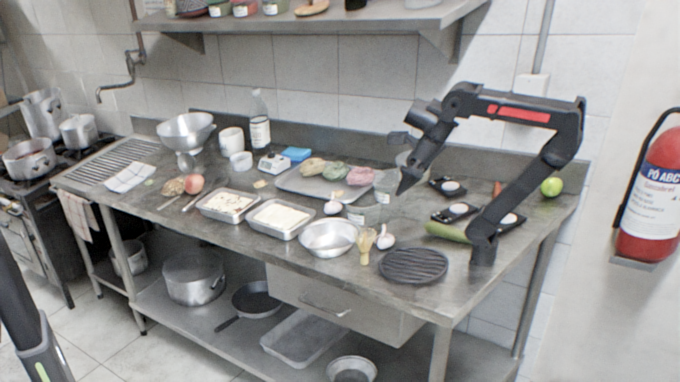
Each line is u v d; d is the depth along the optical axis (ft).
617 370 6.159
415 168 4.498
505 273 4.945
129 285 9.391
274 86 7.445
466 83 4.246
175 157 8.412
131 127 10.478
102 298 11.362
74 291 11.825
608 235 5.463
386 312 5.151
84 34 9.946
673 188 4.466
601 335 6.072
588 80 4.865
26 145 10.413
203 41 7.919
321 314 5.872
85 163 9.859
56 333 10.850
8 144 13.219
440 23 4.643
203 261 9.011
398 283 5.063
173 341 9.811
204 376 8.974
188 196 7.356
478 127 5.780
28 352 5.643
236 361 7.974
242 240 6.238
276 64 7.220
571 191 5.399
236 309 8.690
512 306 6.649
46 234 10.247
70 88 11.314
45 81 11.909
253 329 8.341
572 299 6.087
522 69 5.190
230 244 6.339
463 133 5.929
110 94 10.383
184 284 8.827
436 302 4.764
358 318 5.480
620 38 4.550
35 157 9.719
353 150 6.998
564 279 6.029
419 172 4.557
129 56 8.811
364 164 6.843
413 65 5.919
